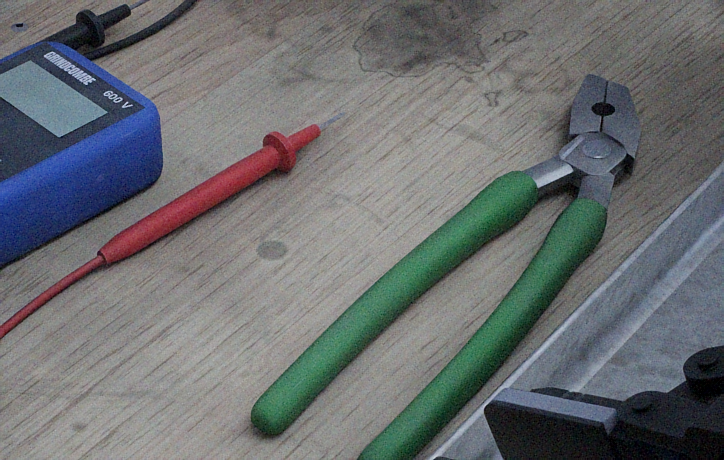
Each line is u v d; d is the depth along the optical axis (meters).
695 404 0.419
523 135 0.771
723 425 0.401
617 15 0.835
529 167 0.756
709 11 0.836
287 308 0.696
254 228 0.730
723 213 0.721
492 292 0.701
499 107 0.785
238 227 0.730
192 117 0.783
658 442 0.419
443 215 0.734
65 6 0.845
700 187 0.692
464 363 0.652
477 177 0.751
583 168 0.733
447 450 0.598
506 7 0.840
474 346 0.658
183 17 0.838
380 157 0.762
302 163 0.759
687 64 0.807
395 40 0.822
